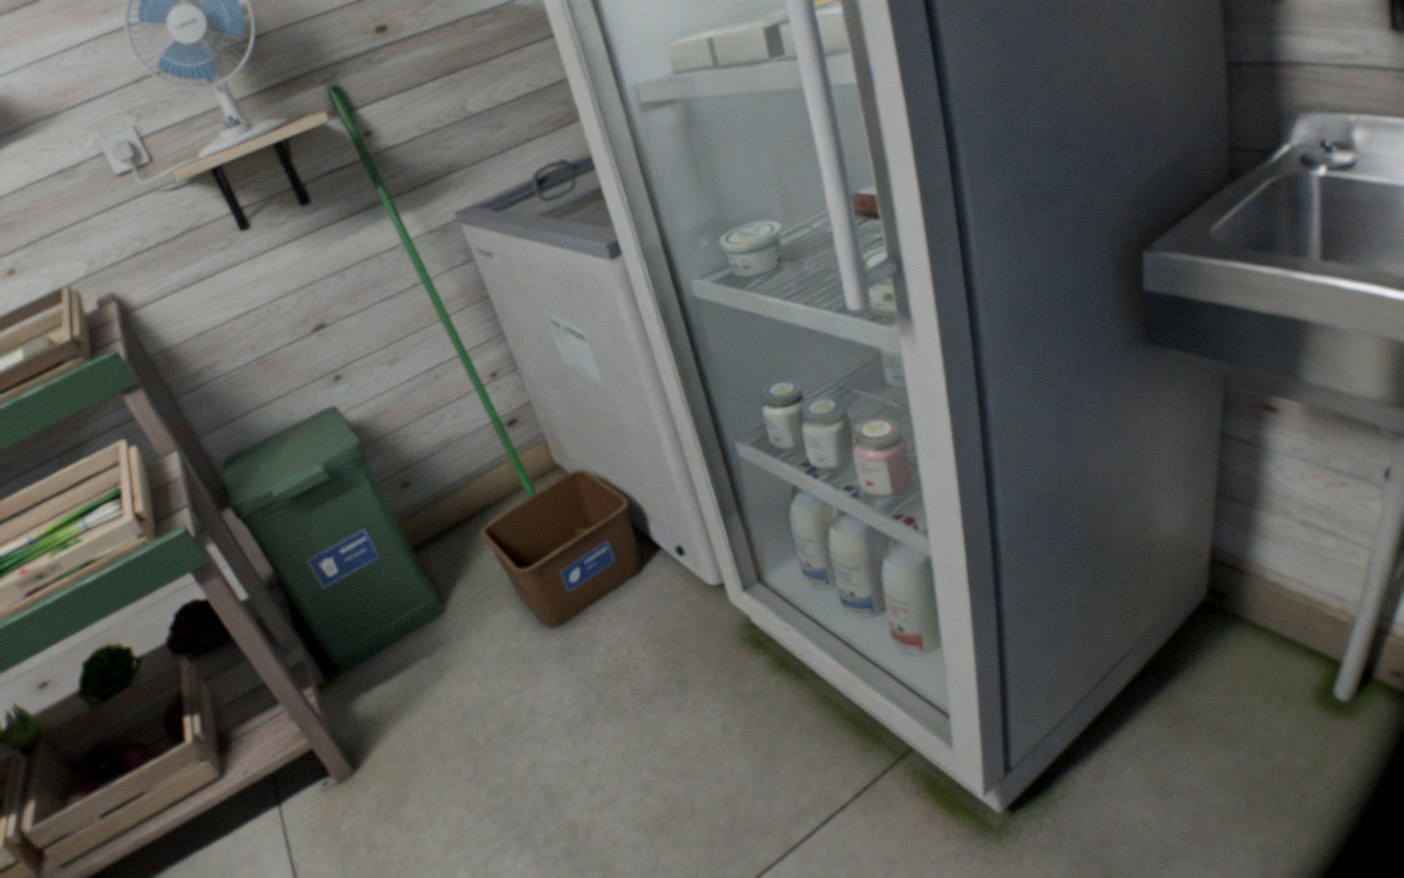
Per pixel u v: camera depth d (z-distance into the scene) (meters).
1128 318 0.908
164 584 1.318
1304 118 0.858
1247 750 1.044
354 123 1.918
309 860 1.437
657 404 1.524
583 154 2.260
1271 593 1.171
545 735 1.550
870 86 0.676
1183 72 0.852
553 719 1.580
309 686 1.685
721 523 1.427
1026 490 0.887
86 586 1.248
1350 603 1.055
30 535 1.448
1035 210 0.771
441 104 2.041
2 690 1.872
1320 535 1.069
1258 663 1.156
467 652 1.837
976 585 0.887
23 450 1.780
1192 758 1.073
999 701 0.990
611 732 1.507
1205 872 0.923
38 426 1.464
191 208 1.831
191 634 1.862
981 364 0.797
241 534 2.019
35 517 1.457
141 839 1.422
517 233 1.737
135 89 1.713
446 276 2.162
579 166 2.178
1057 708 1.086
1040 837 1.066
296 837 1.495
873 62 0.660
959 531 0.848
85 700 1.793
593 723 1.540
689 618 1.711
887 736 1.308
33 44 1.594
